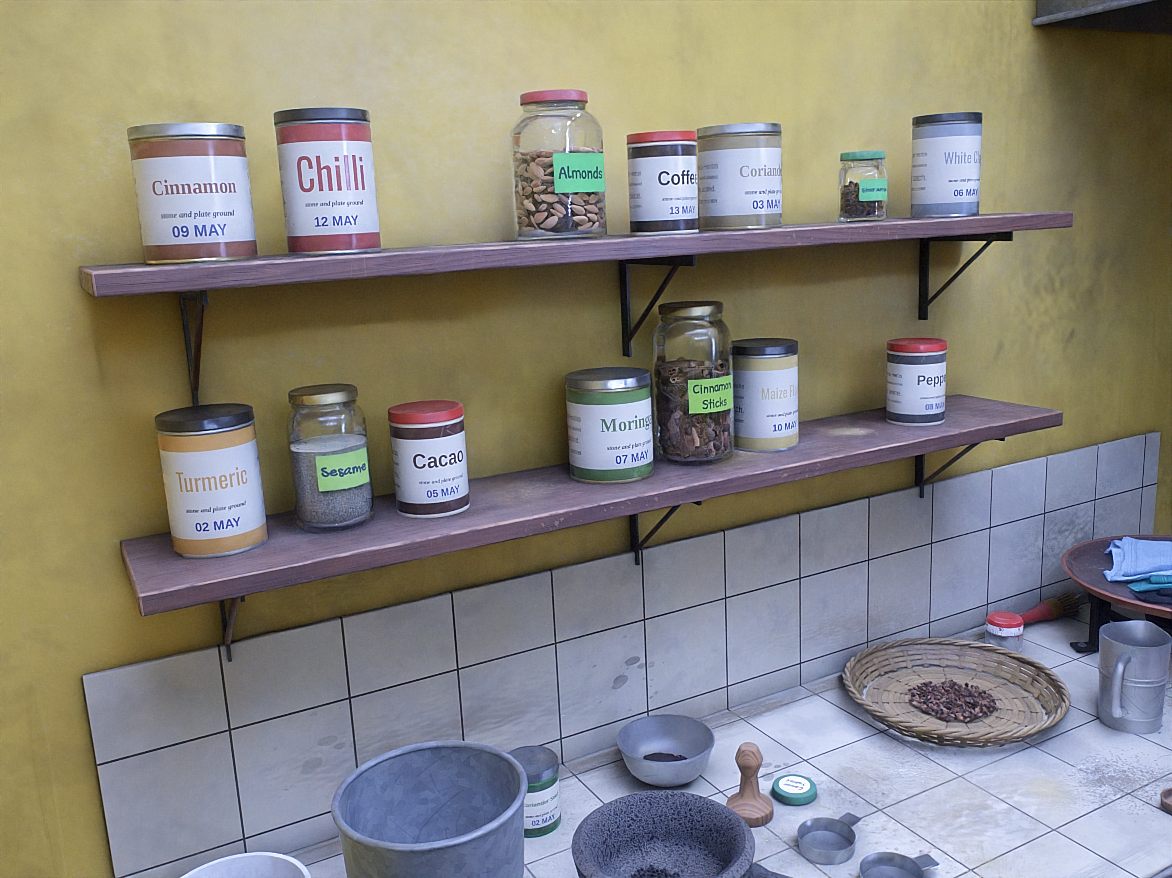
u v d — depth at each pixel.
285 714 1.288
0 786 1.152
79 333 1.117
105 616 1.177
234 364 1.201
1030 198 1.811
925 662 1.755
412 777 0.832
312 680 1.298
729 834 1.136
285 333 1.223
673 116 1.433
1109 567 1.843
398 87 1.241
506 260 1.118
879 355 1.696
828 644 1.731
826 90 1.555
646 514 1.521
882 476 1.745
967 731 1.456
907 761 1.467
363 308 1.264
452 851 0.704
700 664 1.602
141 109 1.111
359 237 1.092
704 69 1.445
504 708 1.442
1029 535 1.942
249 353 1.207
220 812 1.267
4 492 1.107
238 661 1.248
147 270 0.946
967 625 1.897
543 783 1.319
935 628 1.855
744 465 1.372
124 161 1.111
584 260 1.164
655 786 1.434
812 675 1.724
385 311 1.278
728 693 1.640
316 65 1.191
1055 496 1.961
